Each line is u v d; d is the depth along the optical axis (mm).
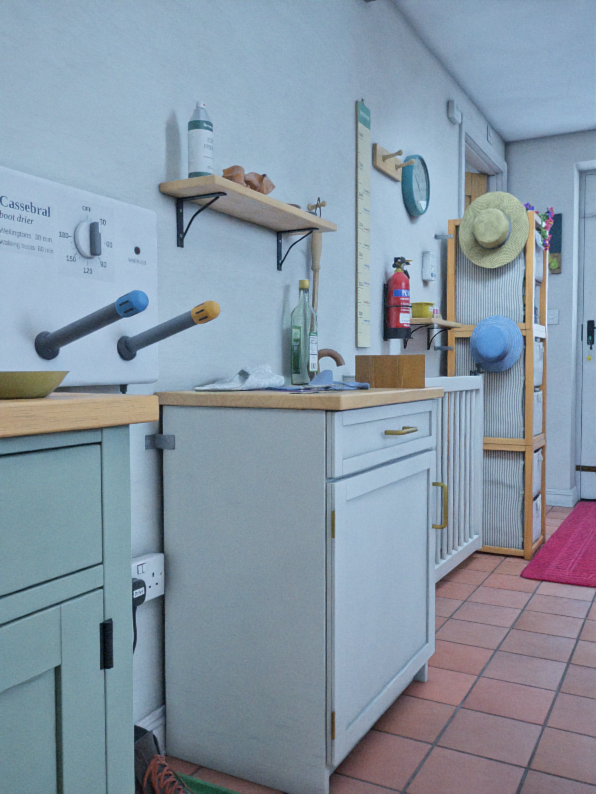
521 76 3365
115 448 775
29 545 674
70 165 1298
